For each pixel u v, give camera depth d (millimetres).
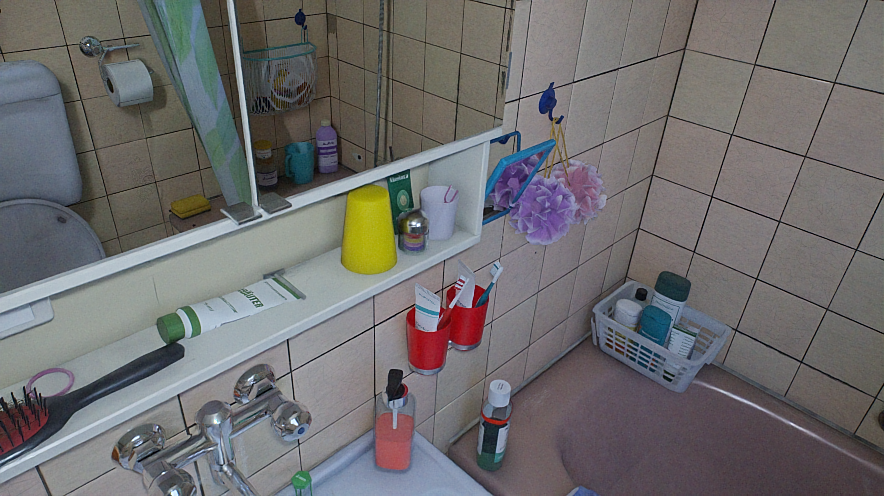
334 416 976
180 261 653
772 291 1396
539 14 930
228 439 738
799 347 1396
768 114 1271
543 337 1439
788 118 1247
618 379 1524
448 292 1026
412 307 1007
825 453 1371
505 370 1364
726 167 1371
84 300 595
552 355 1525
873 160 1167
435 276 1018
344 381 957
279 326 672
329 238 798
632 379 1538
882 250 1209
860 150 1177
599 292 1579
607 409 1499
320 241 788
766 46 1230
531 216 1046
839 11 1124
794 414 1426
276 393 783
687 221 1484
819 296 1326
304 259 781
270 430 879
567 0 965
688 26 1312
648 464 1566
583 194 1116
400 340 1021
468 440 1310
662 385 1478
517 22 900
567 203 1048
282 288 725
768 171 1310
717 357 1556
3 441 505
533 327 1377
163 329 623
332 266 778
